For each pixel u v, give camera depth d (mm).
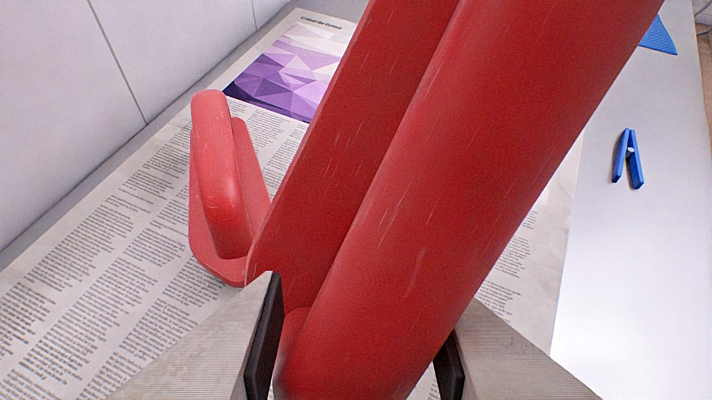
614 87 466
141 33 366
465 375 75
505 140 59
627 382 269
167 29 391
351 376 77
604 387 266
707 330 292
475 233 65
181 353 78
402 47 100
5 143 293
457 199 63
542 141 60
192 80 448
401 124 69
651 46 520
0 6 261
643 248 333
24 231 330
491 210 64
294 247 121
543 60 56
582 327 291
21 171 311
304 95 440
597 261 325
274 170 373
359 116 107
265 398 86
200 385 71
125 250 318
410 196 65
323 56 486
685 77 483
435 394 260
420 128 63
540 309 298
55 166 335
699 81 478
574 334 287
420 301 70
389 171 67
